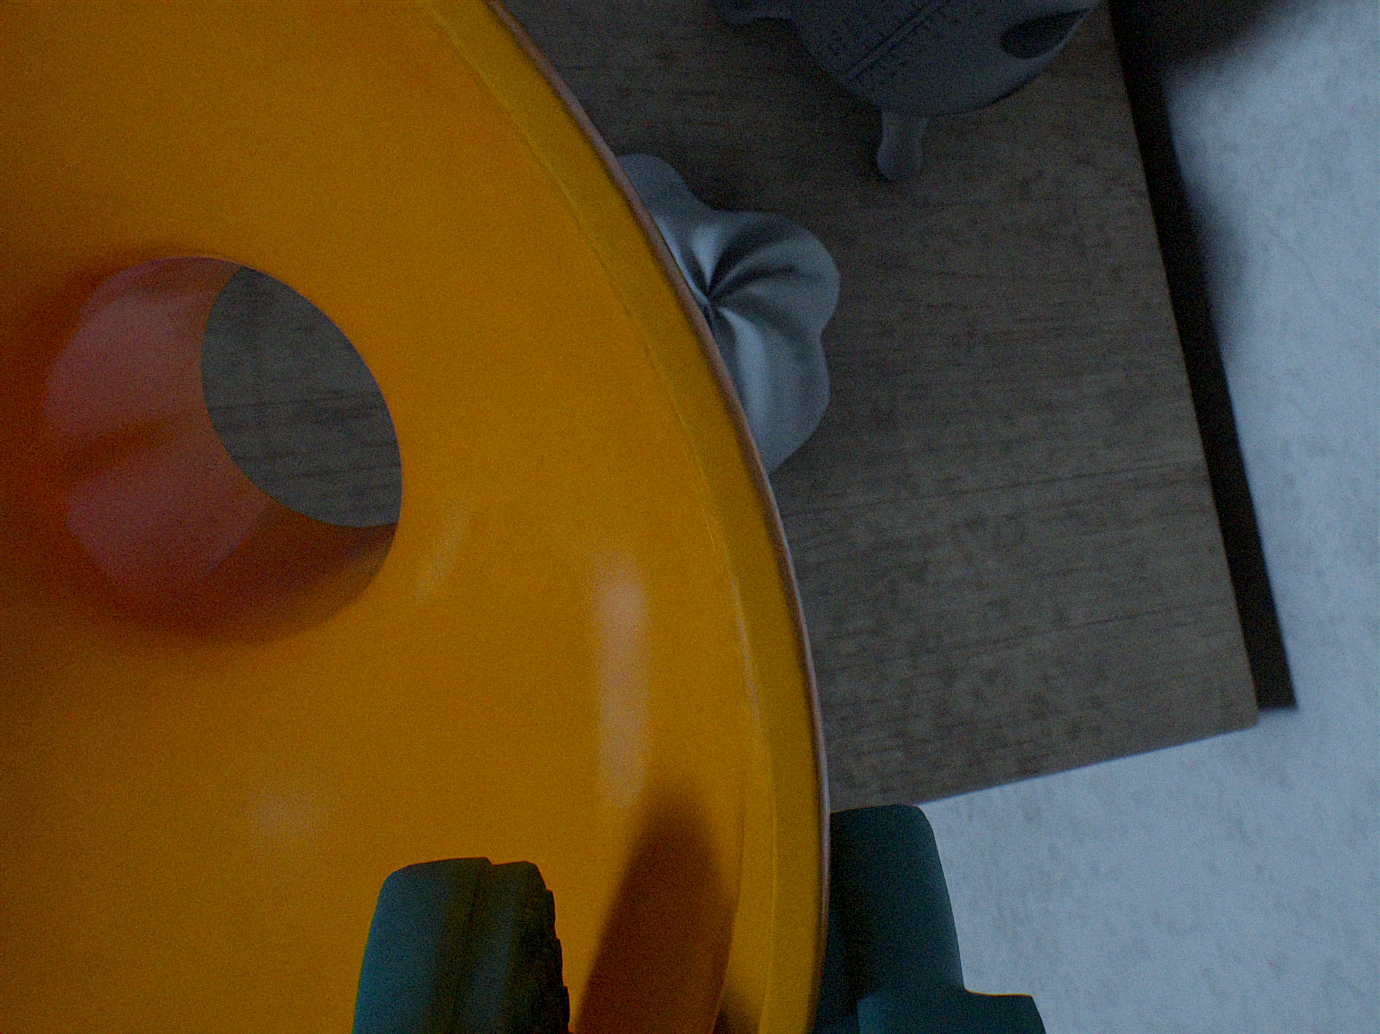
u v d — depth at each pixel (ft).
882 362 1.645
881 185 1.691
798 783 0.334
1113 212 1.812
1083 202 1.797
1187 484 1.771
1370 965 1.716
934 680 1.590
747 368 1.448
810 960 0.342
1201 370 1.874
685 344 0.318
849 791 1.527
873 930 0.376
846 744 1.536
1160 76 1.900
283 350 1.398
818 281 1.556
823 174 1.665
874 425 1.625
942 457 1.649
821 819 0.336
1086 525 1.704
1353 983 1.738
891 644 1.579
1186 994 1.965
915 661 1.586
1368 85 1.643
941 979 0.361
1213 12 1.820
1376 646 1.681
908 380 1.653
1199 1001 1.946
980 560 1.641
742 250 1.497
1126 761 2.031
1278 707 1.805
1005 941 2.278
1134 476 1.744
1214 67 1.825
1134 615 1.705
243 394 1.376
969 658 1.611
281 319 1.403
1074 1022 2.156
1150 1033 2.026
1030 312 1.735
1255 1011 1.866
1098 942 2.102
